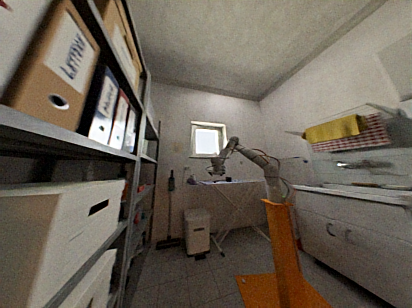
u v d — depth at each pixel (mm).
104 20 306
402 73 689
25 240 182
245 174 1771
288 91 1695
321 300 669
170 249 1128
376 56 783
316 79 1361
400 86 693
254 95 2168
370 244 659
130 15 442
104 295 361
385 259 611
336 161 1156
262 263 948
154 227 1275
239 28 1134
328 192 843
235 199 1623
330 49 1248
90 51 273
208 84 1874
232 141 912
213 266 924
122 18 391
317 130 1117
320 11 1018
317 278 813
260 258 1001
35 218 188
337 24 1112
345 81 1125
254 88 1980
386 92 902
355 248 711
